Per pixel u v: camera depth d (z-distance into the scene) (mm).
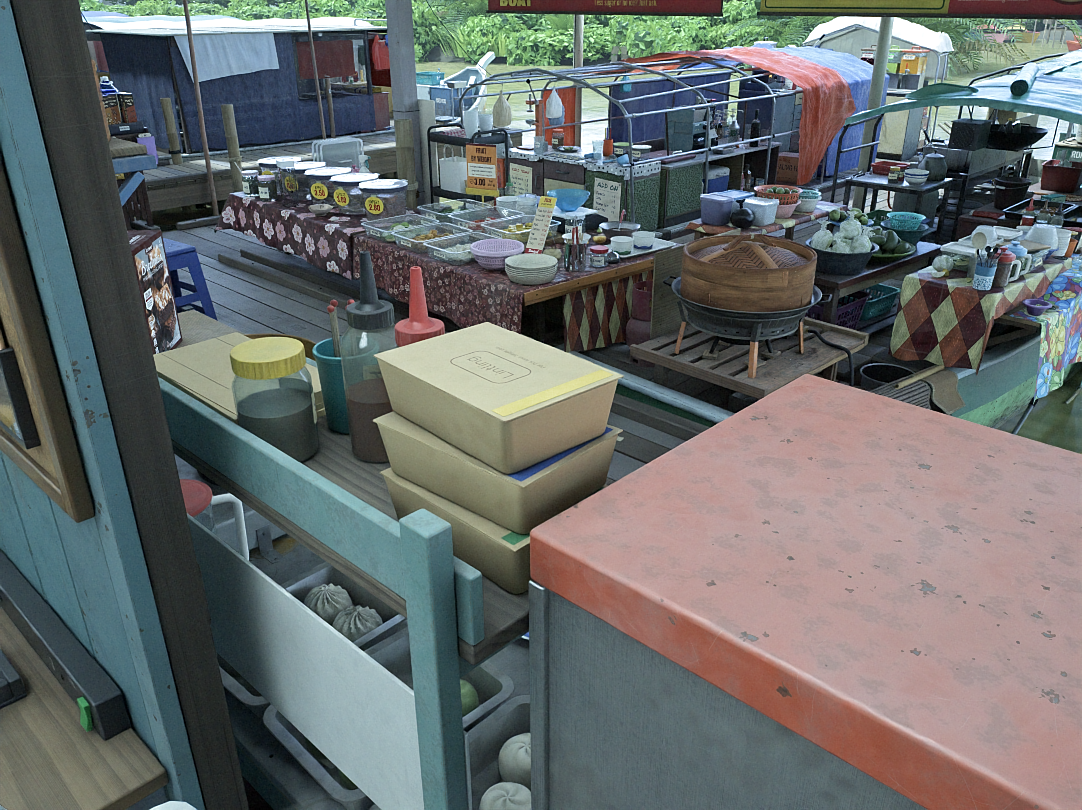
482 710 1074
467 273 4172
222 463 844
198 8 41861
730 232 4142
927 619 530
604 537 611
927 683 481
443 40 33267
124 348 693
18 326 666
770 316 3435
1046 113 4968
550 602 640
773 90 9435
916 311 4134
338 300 5124
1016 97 5289
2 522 1070
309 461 879
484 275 4142
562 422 654
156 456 740
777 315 3437
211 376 1000
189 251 4507
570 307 4233
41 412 700
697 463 708
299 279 5471
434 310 4423
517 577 668
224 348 1080
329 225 5011
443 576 601
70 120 616
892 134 9607
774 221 4702
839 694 475
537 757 710
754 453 724
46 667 999
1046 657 500
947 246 4274
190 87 9595
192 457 895
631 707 613
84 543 820
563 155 6657
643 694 599
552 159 6591
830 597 550
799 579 567
